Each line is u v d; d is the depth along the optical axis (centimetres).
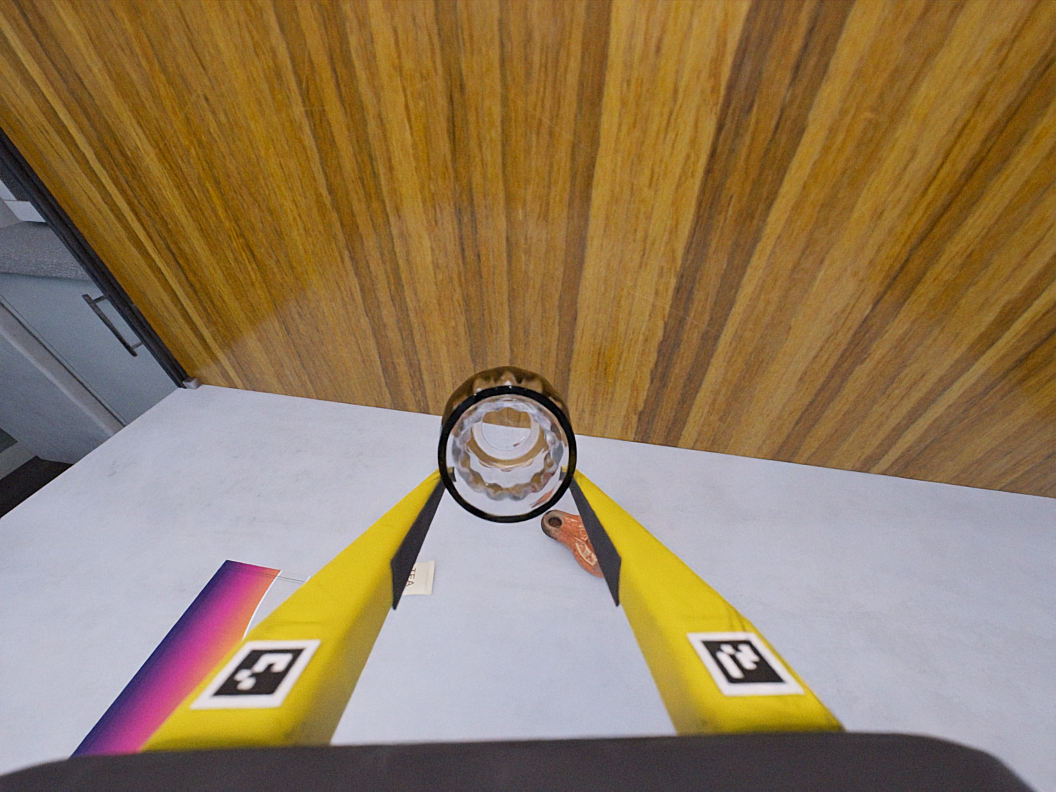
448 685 39.5
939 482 58.2
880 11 29.5
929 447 54.4
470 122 39.1
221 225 52.3
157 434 66.5
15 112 47.5
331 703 6.7
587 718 37.5
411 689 39.3
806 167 36.4
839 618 44.1
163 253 57.3
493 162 41.1
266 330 63.7
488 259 48.3
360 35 36.2
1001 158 33.6
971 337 43.7
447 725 37.2
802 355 48.9
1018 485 55.8
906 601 45.5
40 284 93.5
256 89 40.8
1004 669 40.5
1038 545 50.7
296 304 58.9
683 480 58.7
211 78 40.9
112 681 40.0
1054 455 51.6
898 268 40.5
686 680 6.6
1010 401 47.8
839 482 58.3
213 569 48.7
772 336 48.0
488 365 59.7
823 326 46.0
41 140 49.2
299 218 49.5
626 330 51.2
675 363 53.1
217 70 40.4
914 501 55.7
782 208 38.9
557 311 51.3
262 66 39.4
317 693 6.3
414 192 44.7
